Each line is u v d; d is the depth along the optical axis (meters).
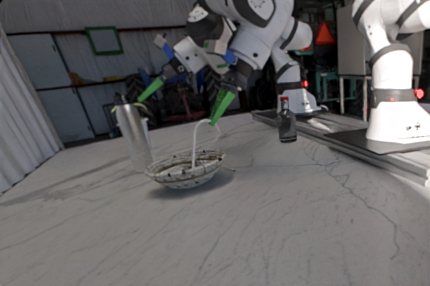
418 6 0.583
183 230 0.525
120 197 0.696
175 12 6.161
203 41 0.658
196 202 0.628
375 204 0.581
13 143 0.970
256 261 0.436
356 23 0.714
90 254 0.475
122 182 0.798
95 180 0.846
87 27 5.427
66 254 0.479
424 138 0.825
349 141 0.822
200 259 0.446
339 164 0.797
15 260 0.472
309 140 1.049
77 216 0.618
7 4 4.875
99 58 5.975
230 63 0.615
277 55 1.212
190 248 0.473
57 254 0.481
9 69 1.108
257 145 1.026
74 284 0.405
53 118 6.009
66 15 5.375
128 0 5.676
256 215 0.559
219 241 0.487
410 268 0.411
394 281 0.390
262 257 0.444
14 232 0.571
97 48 5.680
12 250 0.503
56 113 5.989
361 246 0.459
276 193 0.643
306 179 0.708
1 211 0.686
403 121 0.789
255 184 0.696
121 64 6.224
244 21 0.562
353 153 0.851
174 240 0.497
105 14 5.631
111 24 5.769
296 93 1.305
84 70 5.960
